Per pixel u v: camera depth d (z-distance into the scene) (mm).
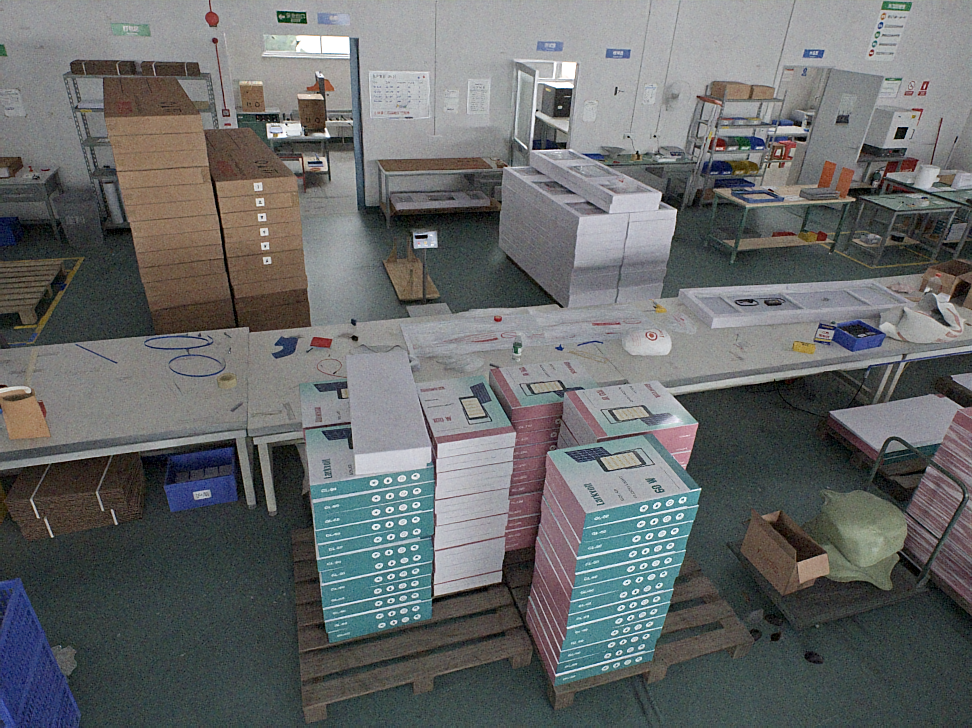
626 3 8869
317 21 7865
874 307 5268
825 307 5336
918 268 8425
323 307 6564
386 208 8600
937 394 5198
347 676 2973
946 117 11543
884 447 3669
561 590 2767
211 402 3798
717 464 4668
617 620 2858
